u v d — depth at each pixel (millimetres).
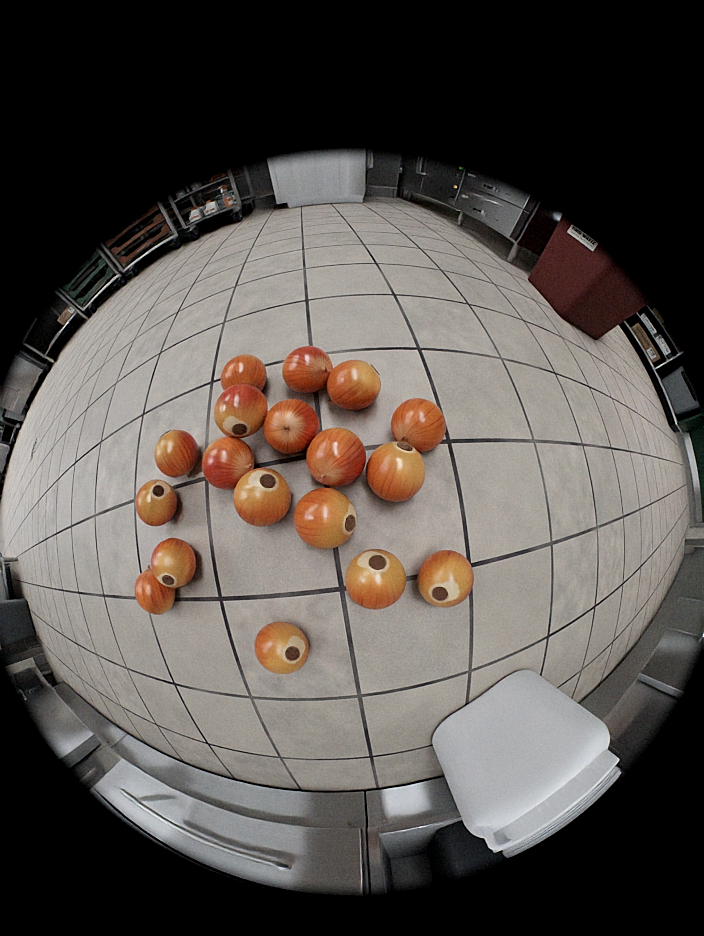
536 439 351
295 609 339
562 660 332
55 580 335
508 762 147
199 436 349
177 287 376
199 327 361
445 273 371
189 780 239
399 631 338
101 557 340
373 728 329
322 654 336
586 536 343
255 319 360
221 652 335
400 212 411
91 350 374
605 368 367
